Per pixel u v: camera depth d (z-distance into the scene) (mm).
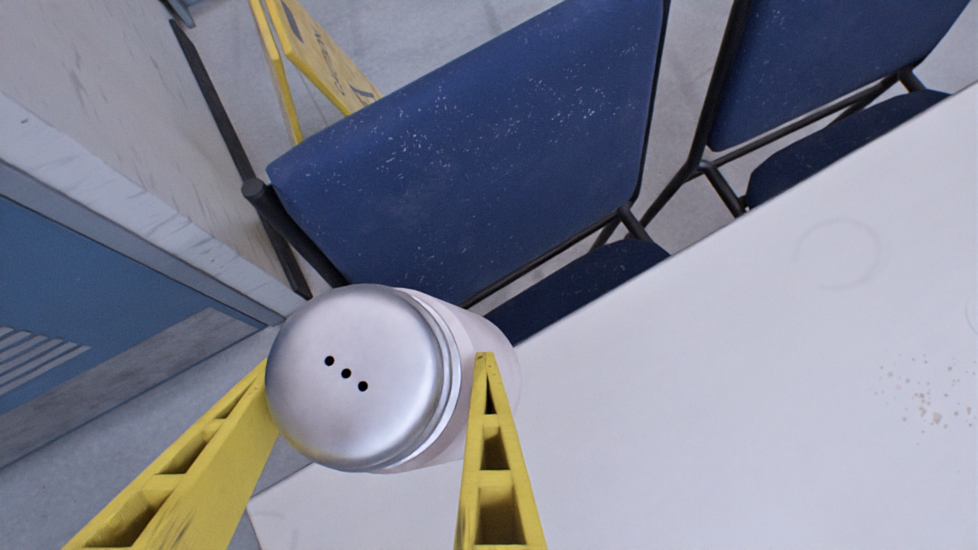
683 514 421
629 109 615
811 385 446
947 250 476
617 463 434
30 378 928
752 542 412
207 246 883
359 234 534
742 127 779
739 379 450
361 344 108
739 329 463
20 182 601
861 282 471
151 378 1159
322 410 106
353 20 1518
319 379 107
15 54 579
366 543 425
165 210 764
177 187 832
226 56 1500
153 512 96
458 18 1503
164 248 833
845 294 468
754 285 474
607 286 754
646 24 521
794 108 799
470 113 488
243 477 109
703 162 861
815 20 644
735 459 431
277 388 108
